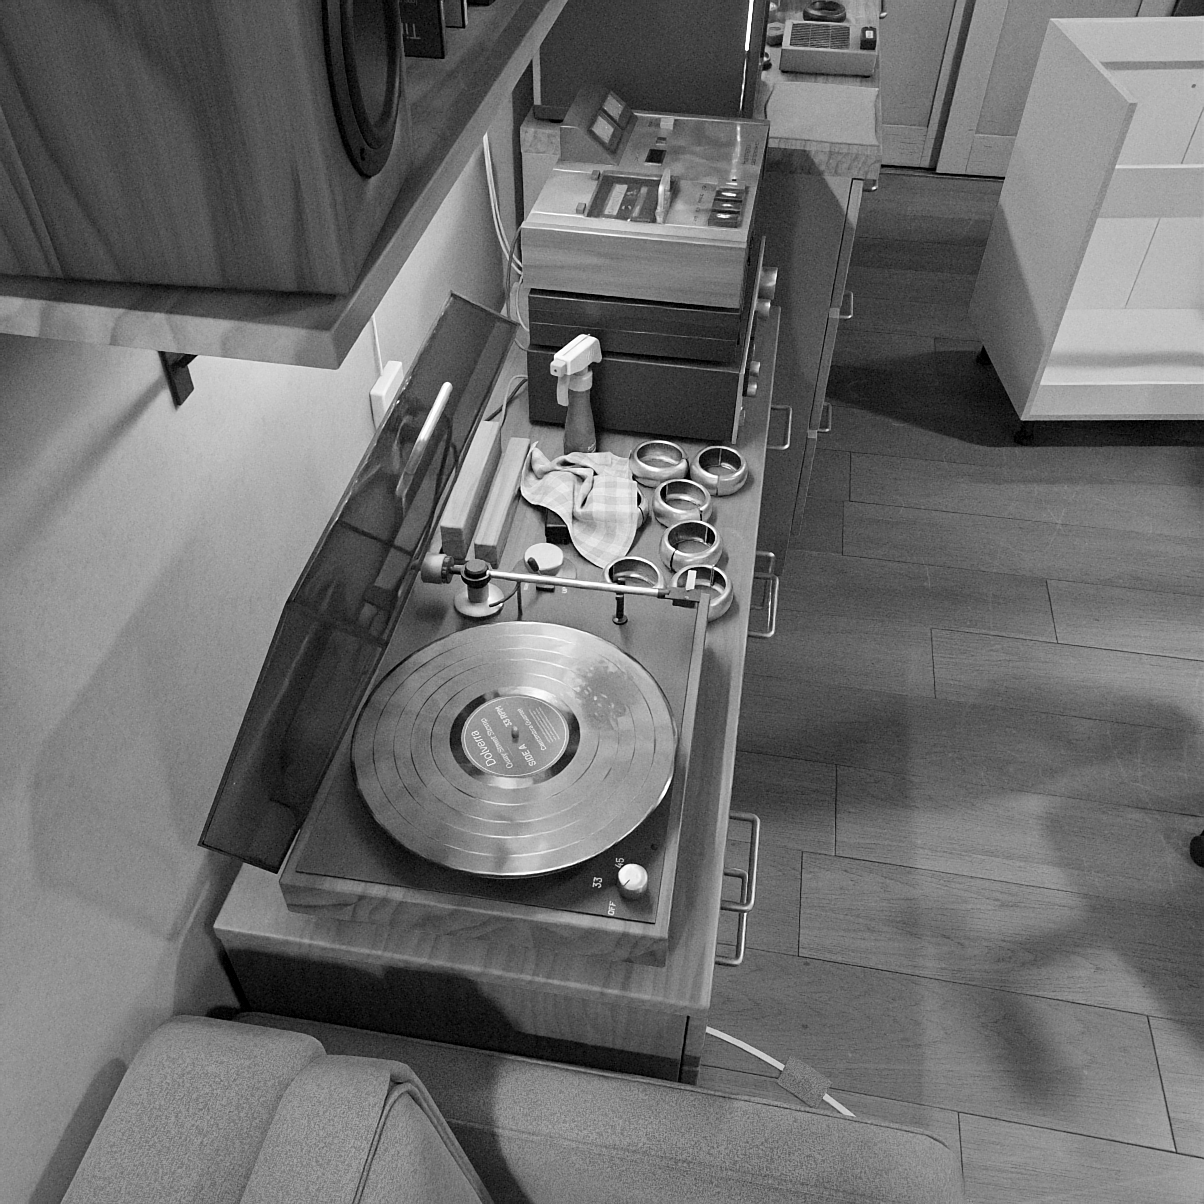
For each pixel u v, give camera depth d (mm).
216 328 543
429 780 979
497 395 1607
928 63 3579
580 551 1343
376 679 1104
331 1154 731
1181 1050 1595
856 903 1755
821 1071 1563
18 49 483
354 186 548
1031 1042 1598
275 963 1020
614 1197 951
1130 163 2636
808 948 1698
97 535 758
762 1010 1626
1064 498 2508
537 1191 976
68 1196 768
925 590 2283
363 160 545
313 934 983
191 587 897
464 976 972
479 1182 940
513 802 963
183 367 824
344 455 1201
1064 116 2344
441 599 1188
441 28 761
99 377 738
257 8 463
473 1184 925
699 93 1690
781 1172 907
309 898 950
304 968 1017
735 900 1756
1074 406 2532
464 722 1027
